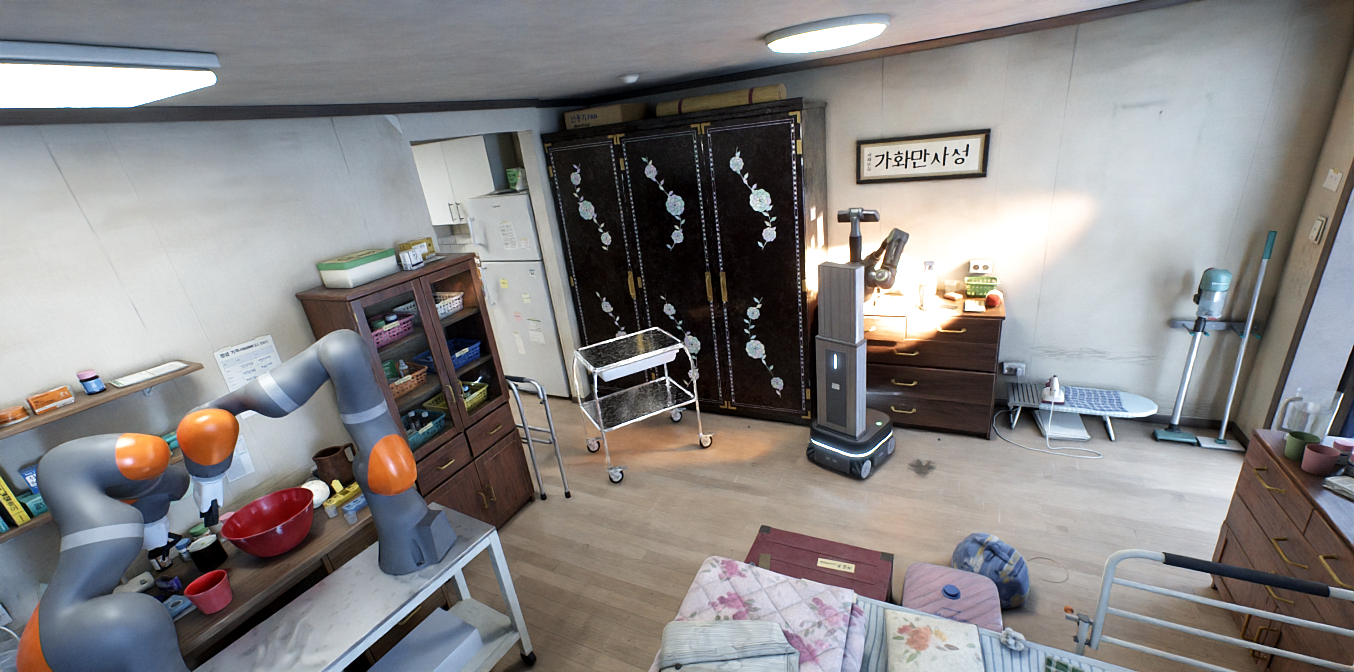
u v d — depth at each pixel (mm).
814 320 3575
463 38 1418
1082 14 2759
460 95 2756
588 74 2598
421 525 1866
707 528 2939
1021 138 3081
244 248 2202
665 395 3624
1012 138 3099
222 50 1237
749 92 3220
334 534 2076
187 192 2034
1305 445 1801
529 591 2672
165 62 1177
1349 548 1519
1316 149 2616
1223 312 2986
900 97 3266
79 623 1236
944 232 3440
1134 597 2254
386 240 2743
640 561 2772
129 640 1264
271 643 1661
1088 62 2839
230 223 2156
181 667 1395
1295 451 1825
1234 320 2980
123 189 1886
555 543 2972
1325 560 1595
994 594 2111
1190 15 2626
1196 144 2781
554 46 1716
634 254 3813
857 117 3411
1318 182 2608
